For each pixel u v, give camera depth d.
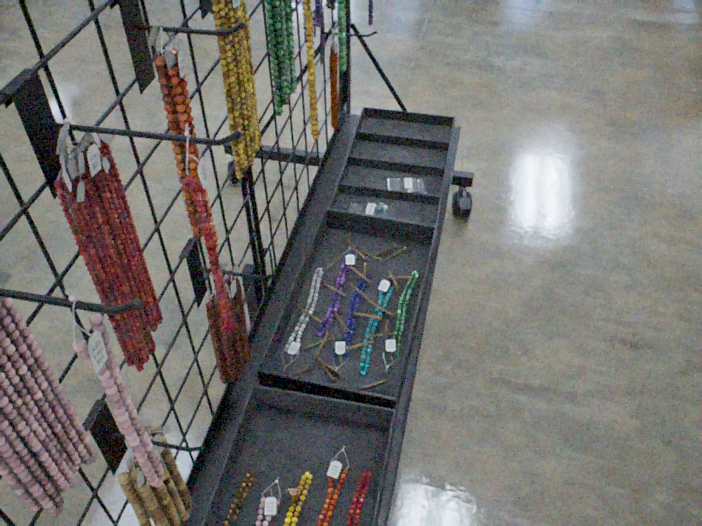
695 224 1.630
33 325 1.415
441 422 1.247
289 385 0.961
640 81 2.100
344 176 1.339
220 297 0.558
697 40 2.287
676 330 1.399
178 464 1.189
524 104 2.010
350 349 1.036
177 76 0.594
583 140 1.878
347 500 0.865
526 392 1.293
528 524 1.111
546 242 1.587
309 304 1.093
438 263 1.540
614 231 1.614
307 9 0.674
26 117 0.450
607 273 1.515
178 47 0.582
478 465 1.186
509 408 1.268
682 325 1.408
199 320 1.423
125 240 0.558
